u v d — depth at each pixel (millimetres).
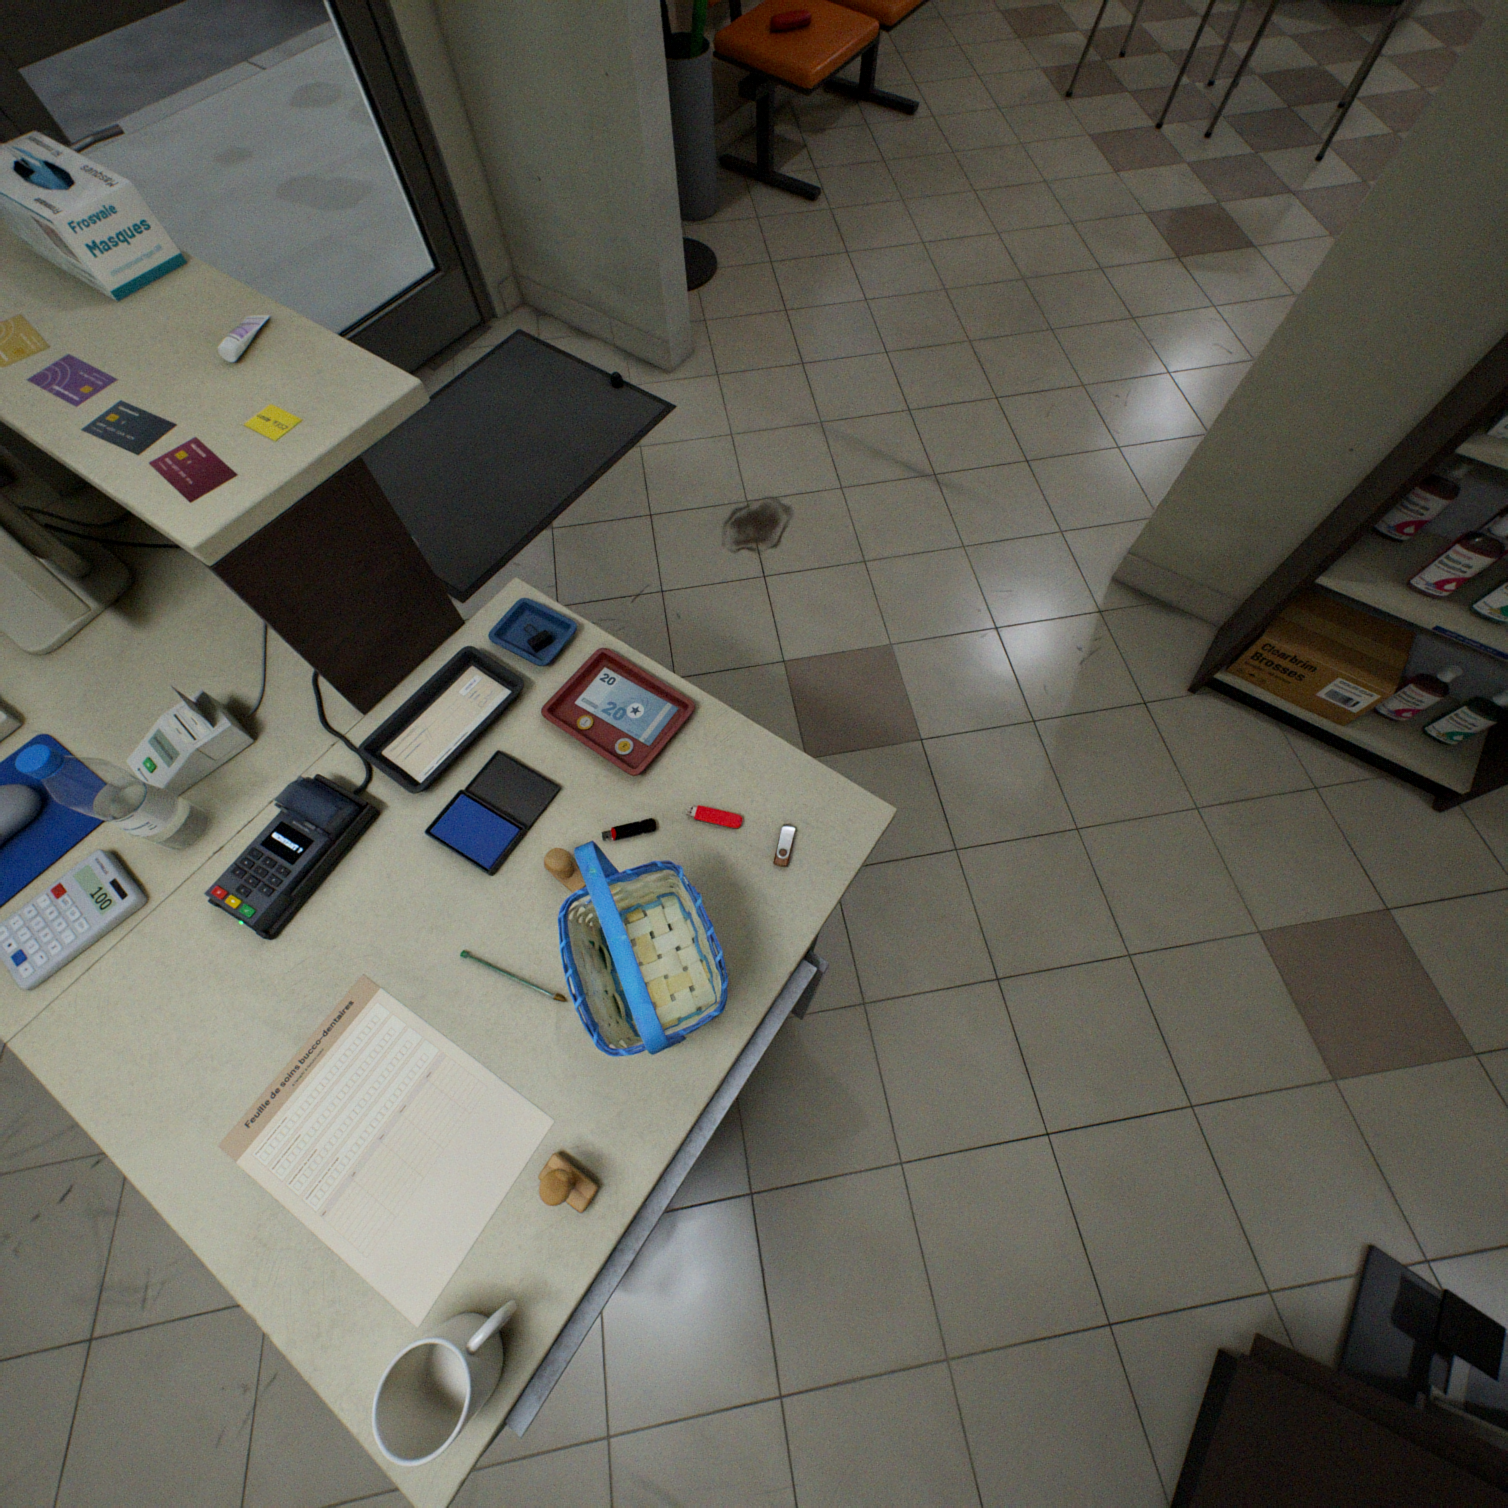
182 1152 781
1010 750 1804
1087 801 1739
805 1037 1509
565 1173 708
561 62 1866
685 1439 1232
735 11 2706
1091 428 2315
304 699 1034
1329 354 1387
